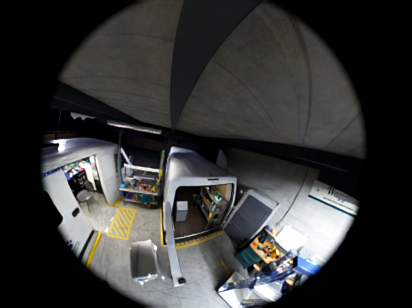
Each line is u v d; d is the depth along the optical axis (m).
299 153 0.428
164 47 0.089
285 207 0.834
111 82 0.164
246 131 0.707
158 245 0.910
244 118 0.450
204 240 1.366
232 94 0.264
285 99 0.154
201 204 2.483
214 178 1.535
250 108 0.316
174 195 1.142
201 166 2.071
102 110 0.404
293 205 0.713
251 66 0.113
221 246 1.203
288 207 0.782
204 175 1.508
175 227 1.595
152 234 1.125
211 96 0.321
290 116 0.212
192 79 0.117
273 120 0.319
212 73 0.181
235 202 2.016
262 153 1.515
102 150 1.114
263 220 0.983
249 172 1.877
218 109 0.442
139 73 0.170
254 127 0.532
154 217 1.664
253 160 1.838
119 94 0.303
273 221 0.914
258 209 1.185
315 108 0.088
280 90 0.136
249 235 1.060
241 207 1.560
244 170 2.041
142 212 1.628
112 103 0.451
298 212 0.573
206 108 0.470
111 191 1.355
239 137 1.119
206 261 0.775
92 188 0.789
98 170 0.957
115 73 0.125
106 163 1.277
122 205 1.432
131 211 1.445
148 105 0.546
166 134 2.101
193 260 0.770
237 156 2.385
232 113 0.450
